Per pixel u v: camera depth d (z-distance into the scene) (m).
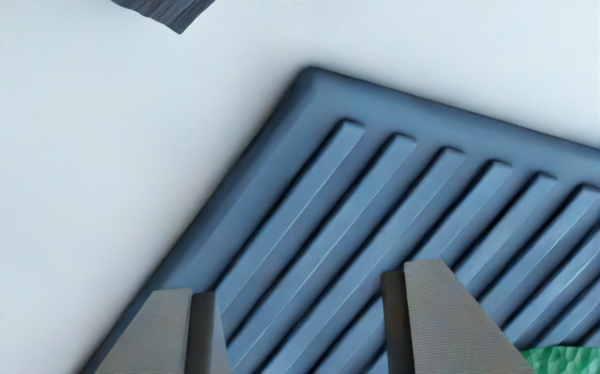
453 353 0.118
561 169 0.346
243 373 0.368
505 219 0.350
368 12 0.306
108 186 0.320
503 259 0.364
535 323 0.386
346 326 0.366
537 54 0.327
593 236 0.364
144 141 0.314
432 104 0.324
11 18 0.283
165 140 0.315
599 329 0.393
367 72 0.317
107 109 0.305
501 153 0.337
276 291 0.347
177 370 0.121
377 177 0.329
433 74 0.323
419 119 0.322
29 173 0.312
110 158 0.315
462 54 0.321
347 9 0.303
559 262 0.371
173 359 0.123
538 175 0.344
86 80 0.298
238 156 0.324
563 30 0.324
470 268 0.360
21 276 0.332
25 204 0.317
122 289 0.344
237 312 0.351
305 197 0.327
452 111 0.327
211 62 0.304
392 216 0.339
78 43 0.291
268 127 0.316
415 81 0.323
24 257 0.329
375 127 0.320
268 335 0.360
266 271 0.344
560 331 0.388
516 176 0.344
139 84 0.303
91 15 0.287
